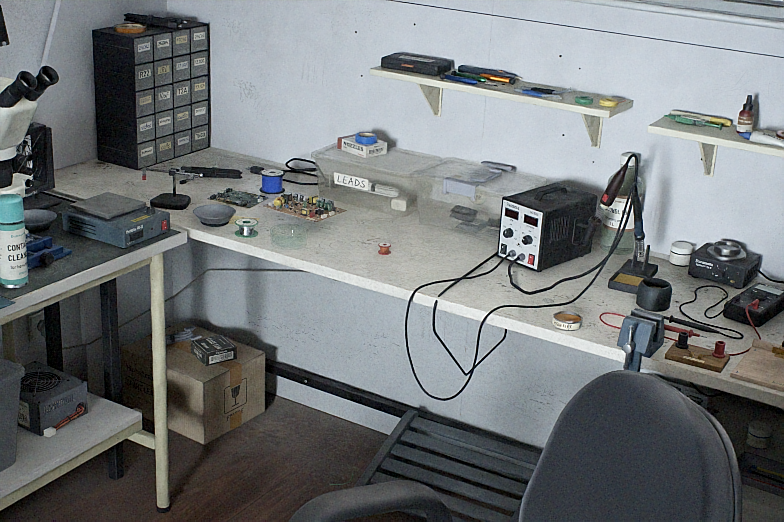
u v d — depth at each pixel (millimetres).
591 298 2508
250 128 3357
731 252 2606
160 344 2815
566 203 2624
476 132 2967
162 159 3300
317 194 3083
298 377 3480
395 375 3338
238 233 2770
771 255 2653
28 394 2782
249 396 3424
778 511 2317
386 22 3013
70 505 2999
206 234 2771
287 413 3505
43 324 3280
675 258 2709
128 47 3086
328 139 3221
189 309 3706
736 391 2168
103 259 2575
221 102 3387
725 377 2182
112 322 2953
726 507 1549
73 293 2541
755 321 2397
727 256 2605
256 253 2704
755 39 2533
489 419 3207
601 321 2397
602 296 2522
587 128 2727
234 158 3354
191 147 3377
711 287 2602
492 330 3116
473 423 3240
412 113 3052
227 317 3627
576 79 2780
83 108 3204
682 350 2256
